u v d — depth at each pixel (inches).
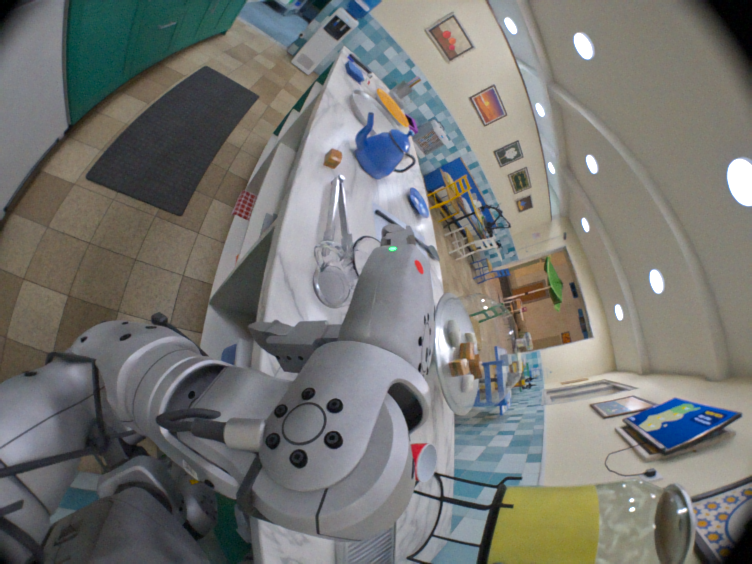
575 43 36.51
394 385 3.75
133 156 27.73
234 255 39.53
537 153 128.54
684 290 35.51
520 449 39.88
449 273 142.42
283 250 11.63
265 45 66.21
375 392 2.59
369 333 3.66
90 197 21.32
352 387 2.59
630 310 83.64
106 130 22.43
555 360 167.40
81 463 11.98
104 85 16.42
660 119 22.13
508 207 191.26
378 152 18.98
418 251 5.10
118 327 3.88
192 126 38.74
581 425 41.45
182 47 31.74
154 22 15.36
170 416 2.23
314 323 5.35
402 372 2.98
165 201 33.15
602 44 24.64
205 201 40.39
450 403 13.94
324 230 14.38
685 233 29.70
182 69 36.13
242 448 2.10
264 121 57.74
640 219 58.39
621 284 90.98
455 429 71.17
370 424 2.24
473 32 63.68
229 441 2.08
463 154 143.43
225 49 48.69
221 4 28.85
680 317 39.10
